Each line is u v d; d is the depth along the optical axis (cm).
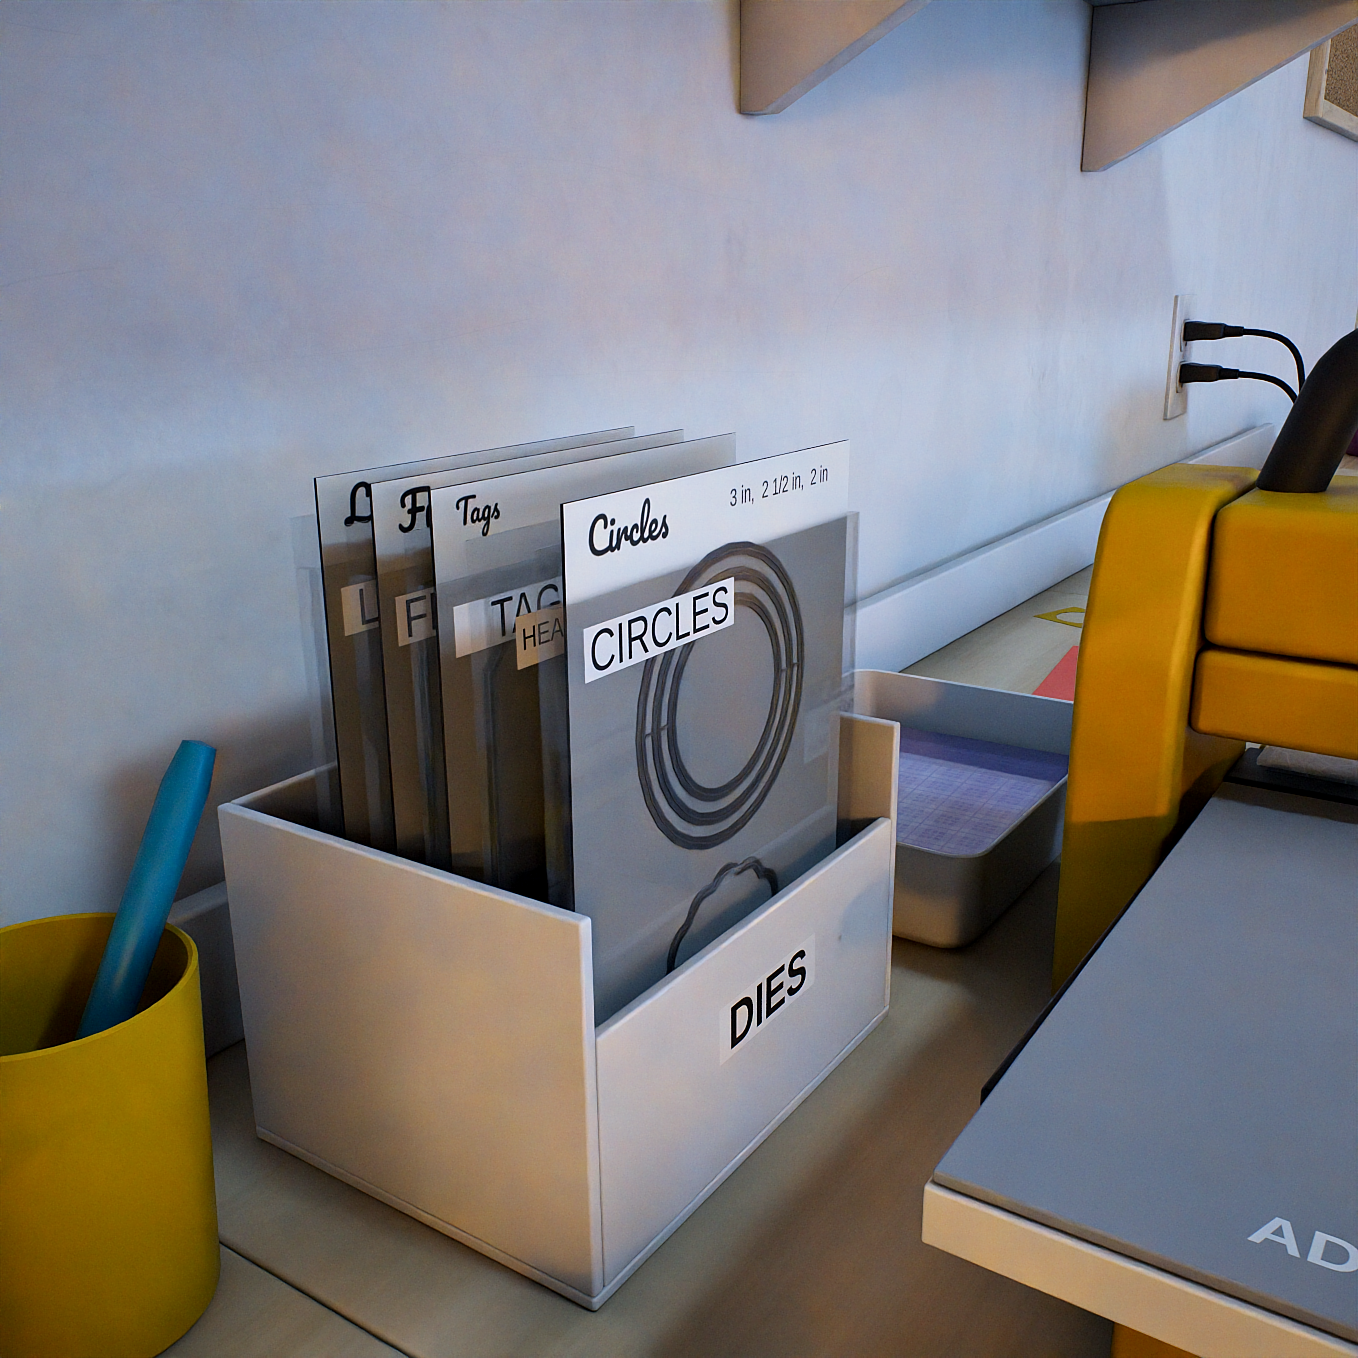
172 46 37.0
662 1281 31.7
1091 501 108.1
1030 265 92.7
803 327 68.1
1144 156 110.0
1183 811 40.6
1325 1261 20.8
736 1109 35.0
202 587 40.5
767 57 58.9
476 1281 31.7
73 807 38.1
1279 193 153.3
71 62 34.7
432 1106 32.2
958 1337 29.9
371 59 42.7
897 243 75.4
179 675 40.4
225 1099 38.9
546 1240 31.0
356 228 43.3
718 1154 34.5
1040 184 91.9
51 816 37.6
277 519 42.5
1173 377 126.3
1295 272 167.6
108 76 35.6
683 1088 32.5
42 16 33.9
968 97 80.2
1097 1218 21.8
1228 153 131.9
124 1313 28.6
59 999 31.9
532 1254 31.4
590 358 54.3
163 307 38.0
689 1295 31.2
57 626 36.8
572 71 50.7
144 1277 28.7
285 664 43.7
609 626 28.8
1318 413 38.1
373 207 43.7
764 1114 36.4
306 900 33.1
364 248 43.7
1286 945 30.6
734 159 60.6
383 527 30.7
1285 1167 23.0
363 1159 34.5
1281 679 37.2
